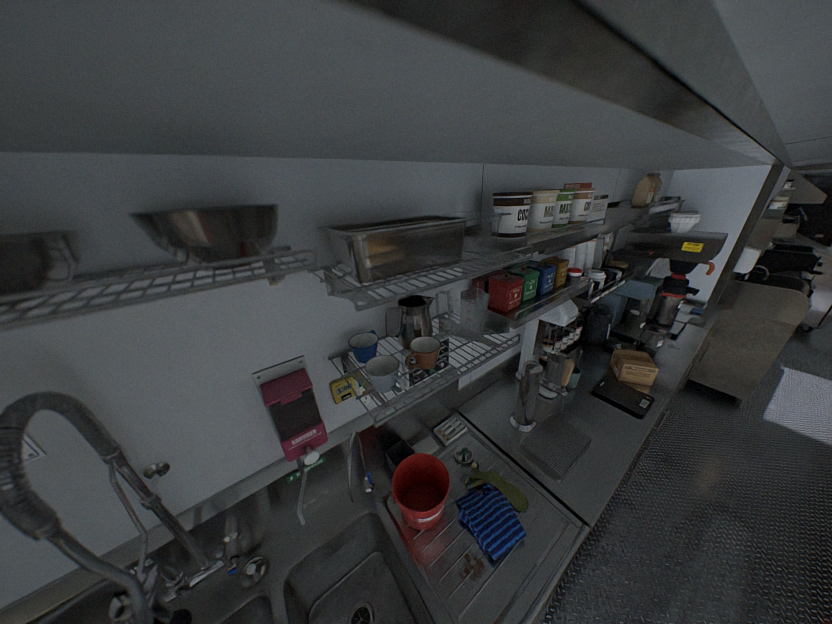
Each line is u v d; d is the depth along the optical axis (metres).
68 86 0.166
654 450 1.924
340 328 0.730
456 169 0.792
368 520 0.861
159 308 0.484
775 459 1.817
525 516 0.816
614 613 1.198
